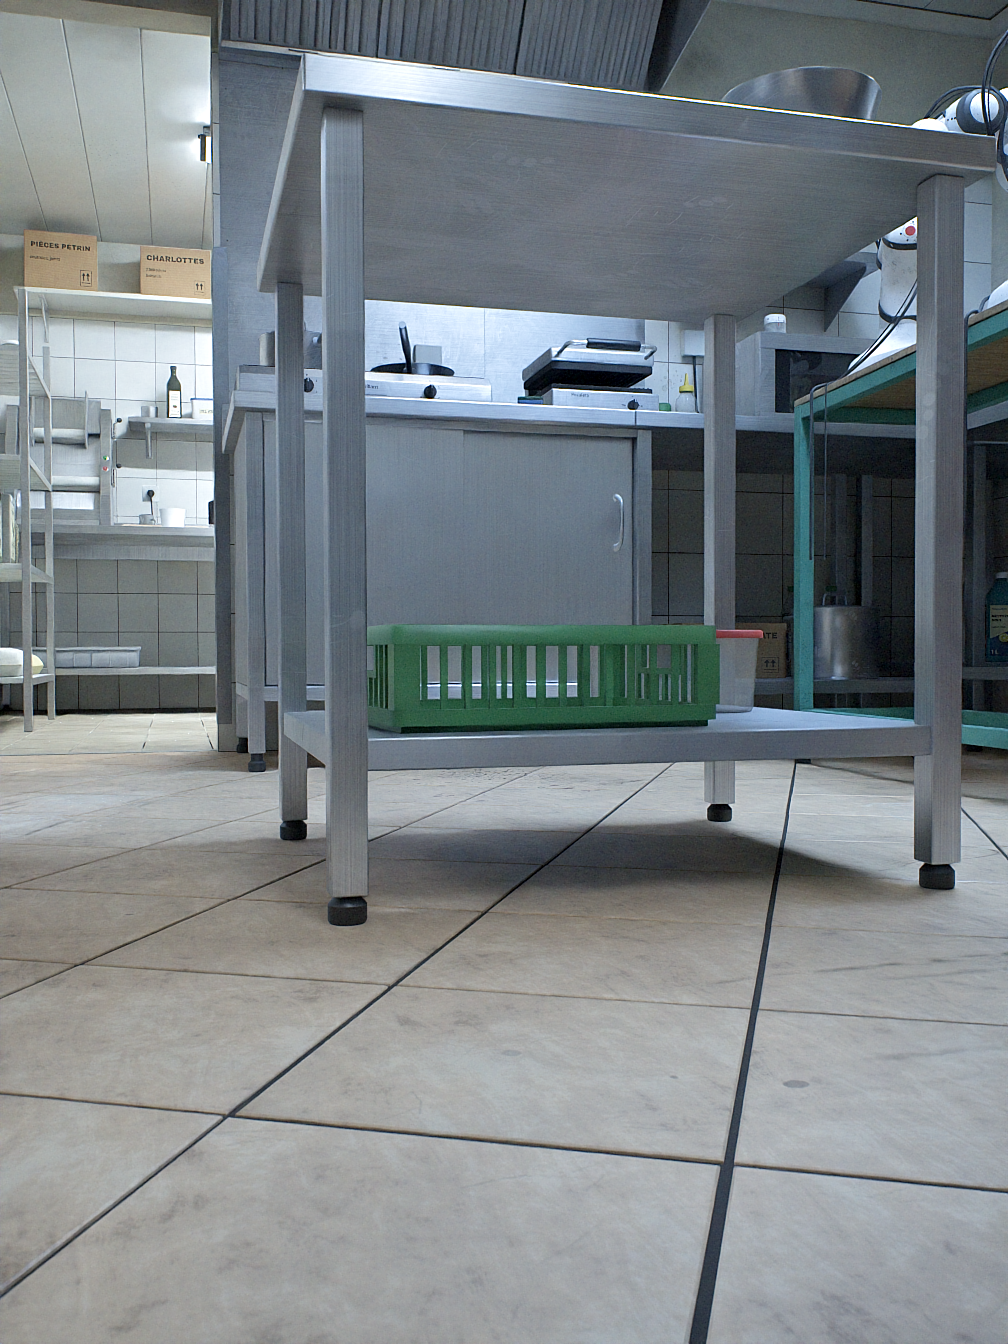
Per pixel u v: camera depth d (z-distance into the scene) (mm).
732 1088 796
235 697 3560
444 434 3038
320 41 3476
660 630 1434
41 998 1011
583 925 1275
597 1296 540
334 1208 627
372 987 1041
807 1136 717
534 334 3763
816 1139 713
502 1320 521
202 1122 742
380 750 1282
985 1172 667
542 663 1390
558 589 3147
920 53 4087
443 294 1904
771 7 3938
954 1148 700
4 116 4824
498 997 1010
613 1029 922
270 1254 579
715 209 1543
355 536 1265
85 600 6318
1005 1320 519
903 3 4009
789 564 4006
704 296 1921
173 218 5962
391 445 3005
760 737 1395
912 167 1412
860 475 4005
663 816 2119
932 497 1443
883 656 4103
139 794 2483
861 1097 780
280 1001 1000
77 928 1269
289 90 3556
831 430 3260
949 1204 628
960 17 4083
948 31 4097
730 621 2040
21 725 4927
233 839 1876
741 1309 529
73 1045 889
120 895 1443
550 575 3141
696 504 3916
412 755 1291
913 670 3734
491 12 3526
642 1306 531
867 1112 754
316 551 2964
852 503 4059
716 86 3902
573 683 3137
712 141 1338
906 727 1444
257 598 2924
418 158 1381
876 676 3463
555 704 1706
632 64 3700
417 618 3032
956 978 1063
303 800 1865
